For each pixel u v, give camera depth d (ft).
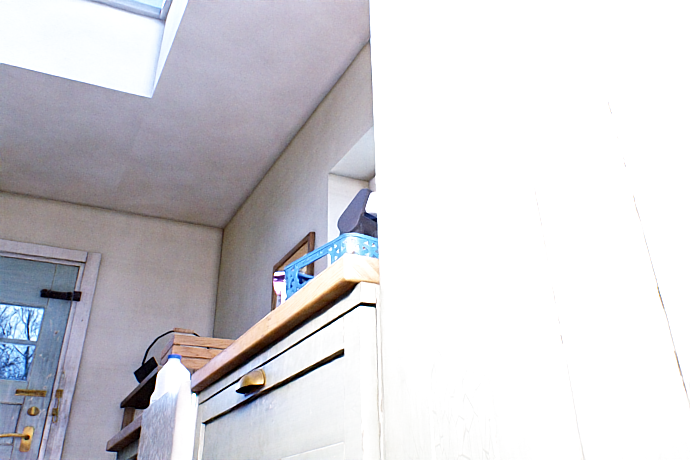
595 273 1.571
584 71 1.765
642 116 1.546
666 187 1.439
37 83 8.881
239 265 11.407
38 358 10.645
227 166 10.932
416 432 2.115
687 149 1.411
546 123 1.862
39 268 11.314
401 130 2.704
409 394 2.203
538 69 1.952
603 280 1.544
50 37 8.968
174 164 10.856
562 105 1.817
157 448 4.836
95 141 10.200
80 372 10.800
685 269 1.351
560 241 1.705
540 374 1.664
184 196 11.884
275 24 7.900
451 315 2.081
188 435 4.398
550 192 1.782
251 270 10.658
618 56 1.661
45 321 10.953
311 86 9.001
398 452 2.186
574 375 1.560
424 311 2.243
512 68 2.083
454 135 2.309
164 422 4.799
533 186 1.859
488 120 2.135
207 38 8.110
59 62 8.844
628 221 1.515
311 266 8.130
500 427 1.757
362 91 7.979
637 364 1.406
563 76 1.840
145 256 12.207
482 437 1.814
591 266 1.588
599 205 1.608
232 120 9.720
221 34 8.048
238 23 7.878
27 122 9.714
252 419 3.474
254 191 11.589
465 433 1.886
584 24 1.809
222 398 3.979
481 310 1.947
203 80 8.859
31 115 9.554
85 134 10.020
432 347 2.140
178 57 8.427
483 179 2.086
